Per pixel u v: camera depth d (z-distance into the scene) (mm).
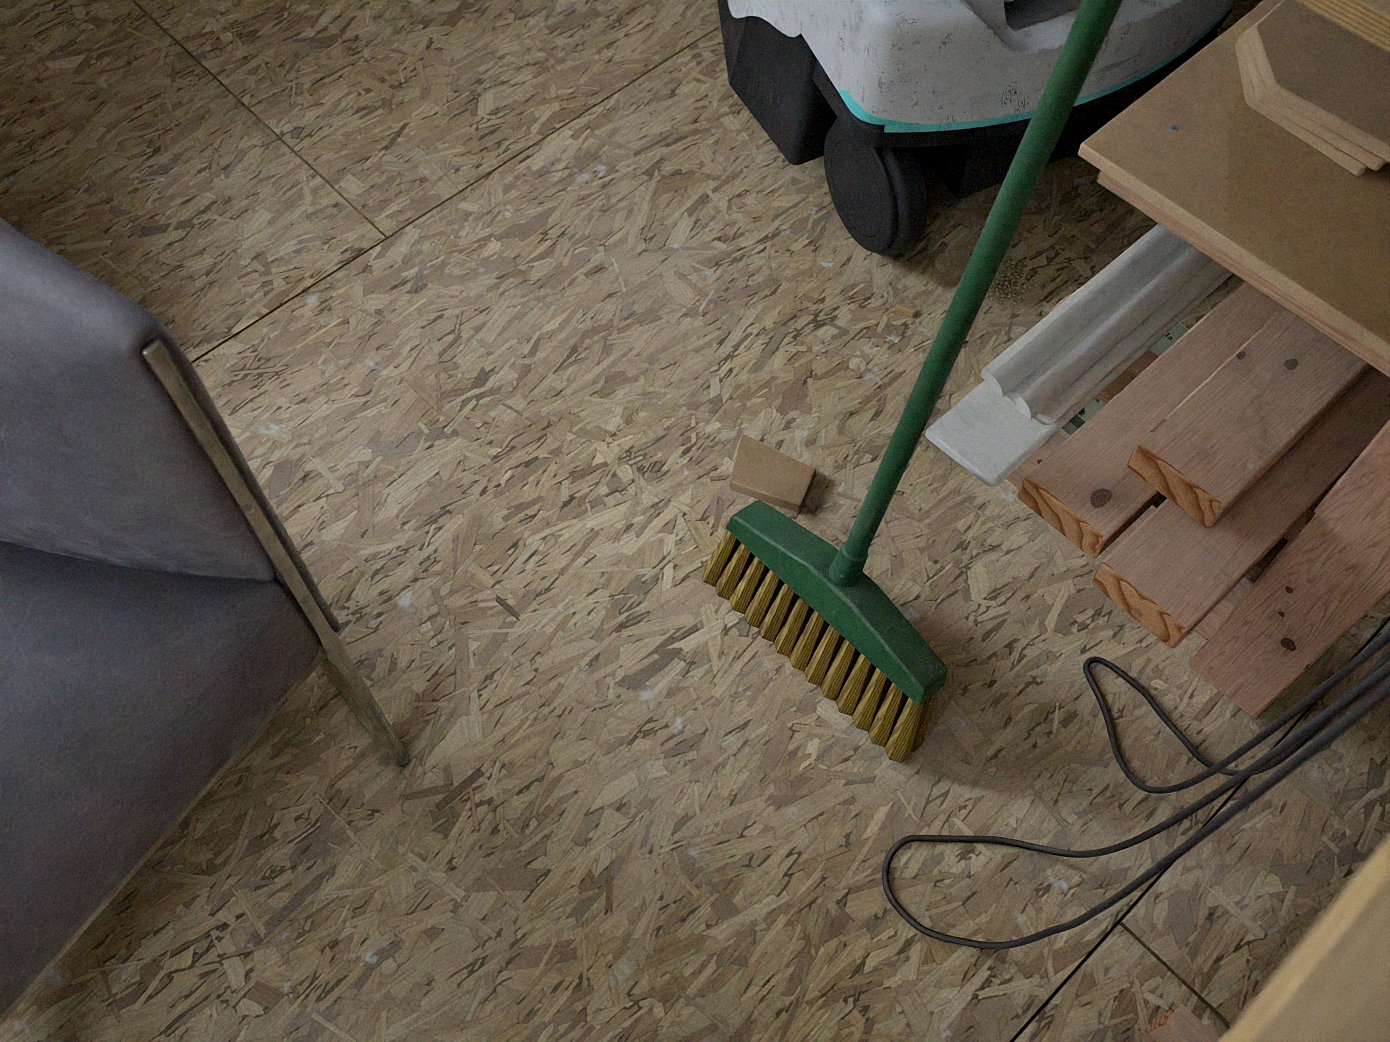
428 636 1405
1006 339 1601
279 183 1753
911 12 1350
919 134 1479
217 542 872
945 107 1441
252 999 1216
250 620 950
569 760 1331
